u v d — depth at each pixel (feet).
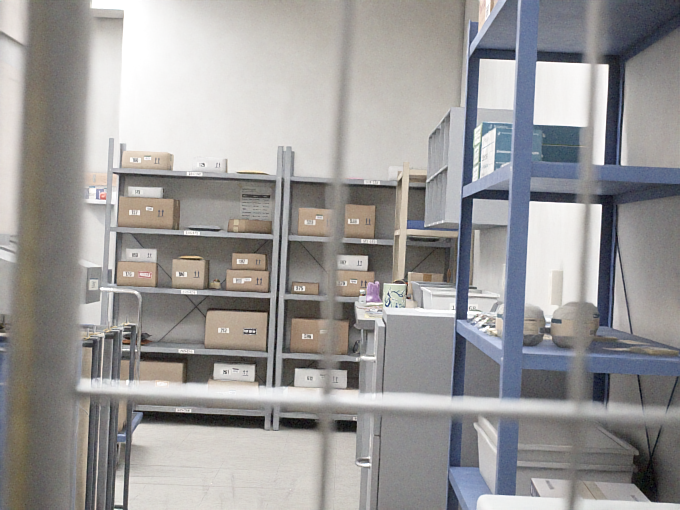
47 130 1.239
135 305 28.735
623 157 11.315
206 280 27.979
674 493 9.091
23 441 1.244
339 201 1.269
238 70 28.692
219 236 27.239
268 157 28.702
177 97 28.701
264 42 28.686
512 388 7.942
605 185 10.025
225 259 28.720
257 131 28.699
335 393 27.453
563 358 7.951
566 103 14.465
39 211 1.240
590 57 1.268
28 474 1.241
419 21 28.669
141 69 28.701
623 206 11.220
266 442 25.602
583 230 1.268
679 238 9.284
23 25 1.267
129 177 28.717
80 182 1.263
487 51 11.512
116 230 27.247
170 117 28.705
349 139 28.692
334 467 23.082
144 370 27.401
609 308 11.494
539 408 1.270
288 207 27.218
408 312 12.405
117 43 35.423
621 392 10.950
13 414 1.249
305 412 27.440
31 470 1.241
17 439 1.247
